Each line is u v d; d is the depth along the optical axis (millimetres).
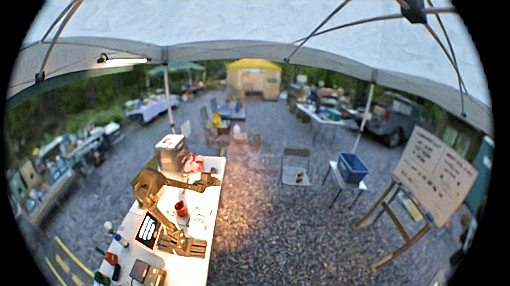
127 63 853
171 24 972
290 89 6328
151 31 873
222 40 1384
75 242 616
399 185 888
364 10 608
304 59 1501
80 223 910
